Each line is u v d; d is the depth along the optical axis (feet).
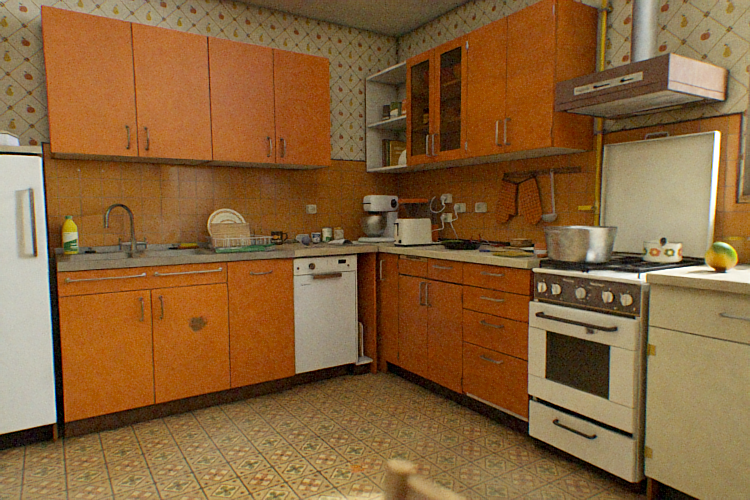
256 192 11.498
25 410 7.797
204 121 9.762
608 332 6.503
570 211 9.195
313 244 11.488
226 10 10.910
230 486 6.758
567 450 7.163
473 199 11.260
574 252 7.070
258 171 11.492
